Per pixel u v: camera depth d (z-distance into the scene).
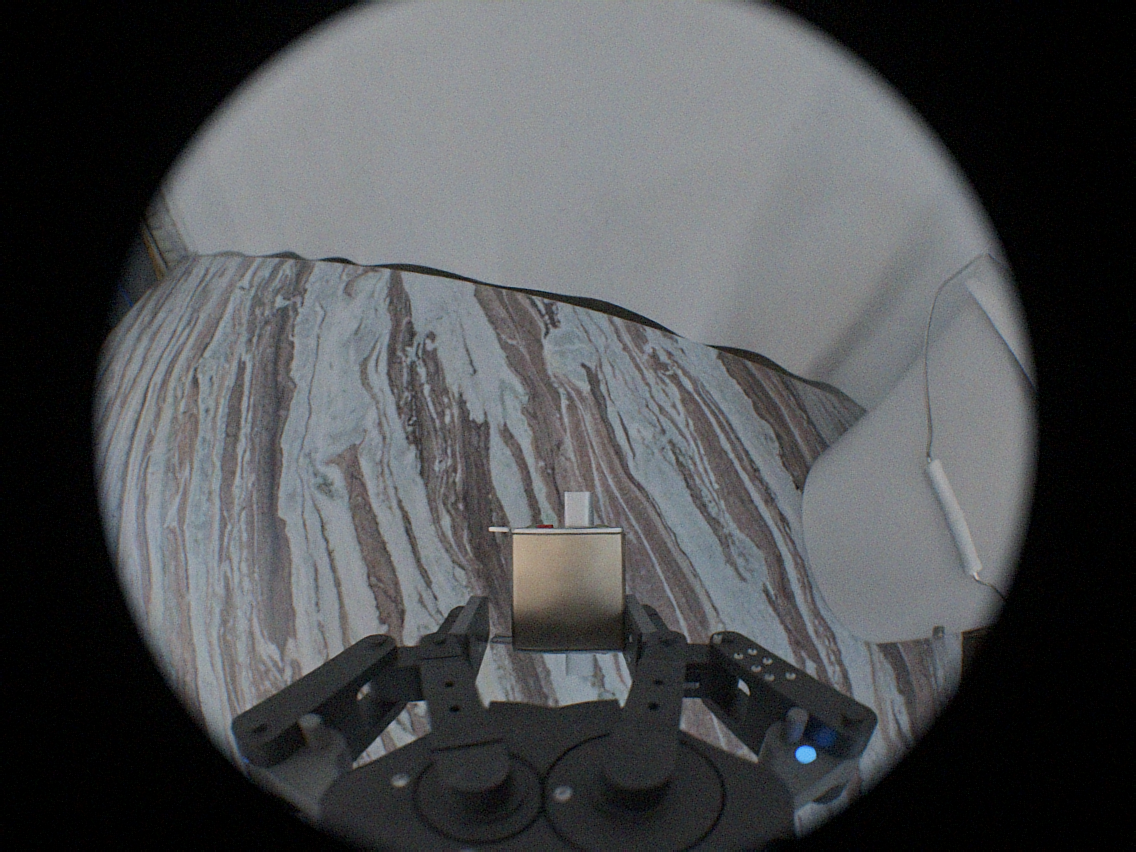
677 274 0.386
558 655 0.231
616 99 0.243
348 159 0.326
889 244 0.242
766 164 0.237
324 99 0.245
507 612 0.246
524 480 0.310
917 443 0.173
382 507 0.279
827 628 0.248
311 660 0.195
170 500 0.231
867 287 0.294
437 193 0.369
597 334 0.426
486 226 0.390
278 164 0.327
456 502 0.291
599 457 0.331
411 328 0.403
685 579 0.273
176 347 0.351
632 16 0.164
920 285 0.262
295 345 0.372
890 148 0.169
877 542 0.201
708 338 0.434
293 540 0.247
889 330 0.329
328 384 0.344
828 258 0.300
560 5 0.162
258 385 0.331
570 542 0.125
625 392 0.379
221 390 0.320
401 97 0.261
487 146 0.300
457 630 0.098
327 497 0.275
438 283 0.459
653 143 0.275
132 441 0.250
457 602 0.245
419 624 0.231
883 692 0.201
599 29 0.181
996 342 0.102
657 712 0.052
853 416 0.411
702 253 0.347
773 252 0.316
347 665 0.066
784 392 0.414
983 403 0.114
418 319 0.413
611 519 0.298
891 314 0.312
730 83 0.192
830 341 0.372
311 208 0.406
